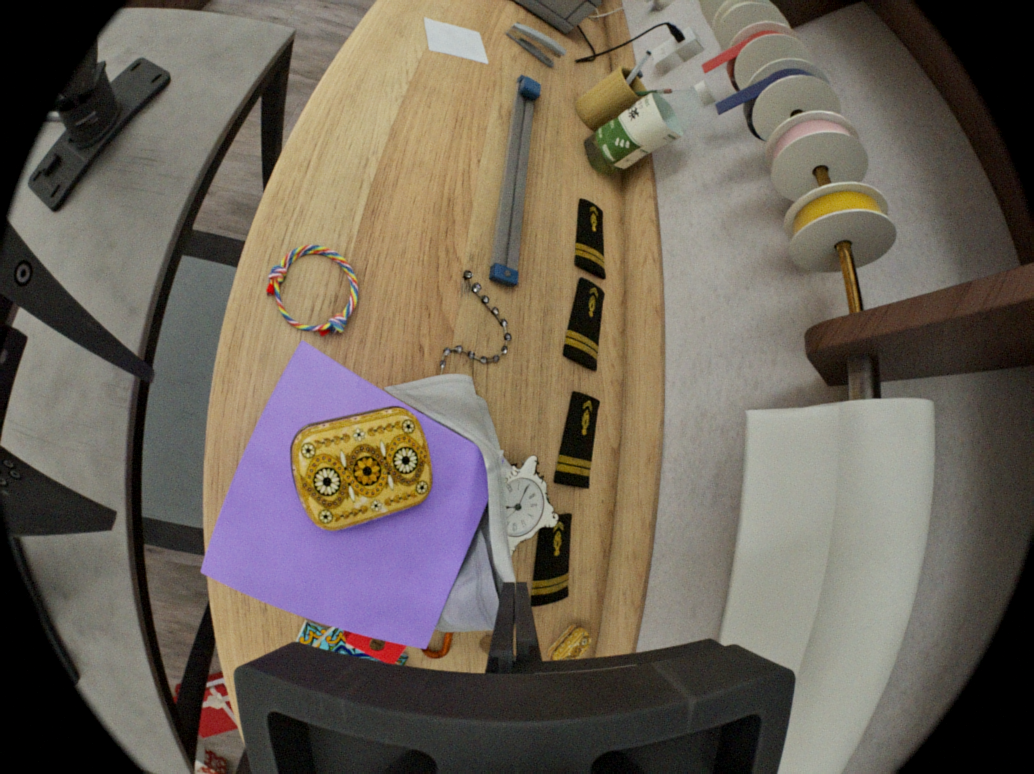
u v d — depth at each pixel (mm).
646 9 508
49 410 117
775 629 143
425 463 146
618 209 502
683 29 427
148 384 210
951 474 141
